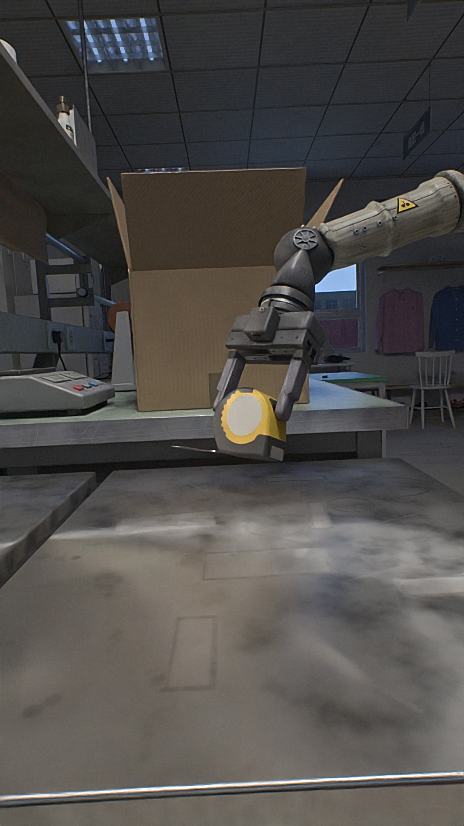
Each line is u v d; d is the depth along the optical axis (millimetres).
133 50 3334
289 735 219
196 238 819
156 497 594
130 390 1447
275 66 3571
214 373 861
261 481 645
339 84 3861
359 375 3219
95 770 205
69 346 1790
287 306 619
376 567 379
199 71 3588
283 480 644
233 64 3529
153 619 319
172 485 646
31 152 1215
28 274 4235
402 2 2982
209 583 365
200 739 219
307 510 520
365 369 6314
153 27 3141
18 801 194
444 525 460
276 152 5106
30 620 326
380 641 284
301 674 259
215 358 859
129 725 229
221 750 212
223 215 805
